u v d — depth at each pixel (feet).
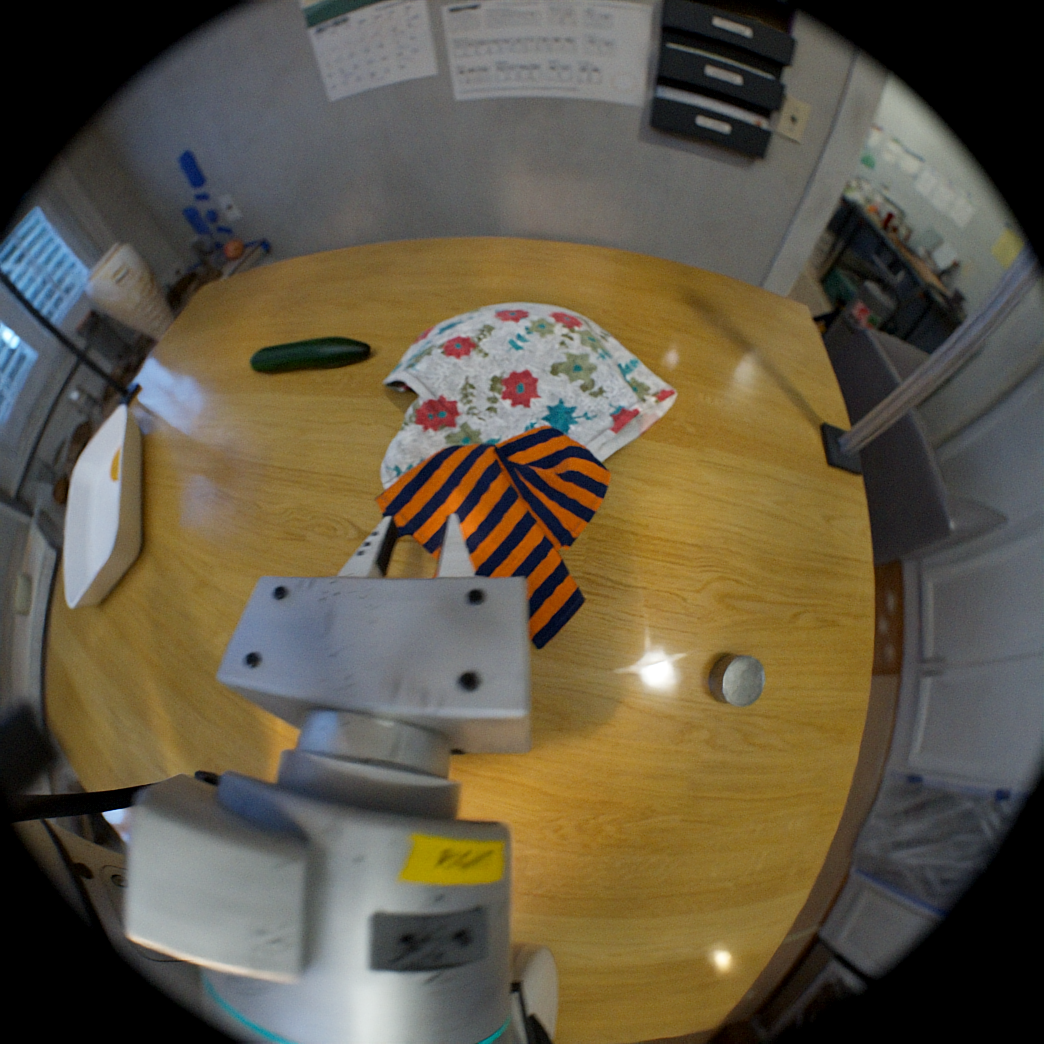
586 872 0.703
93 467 1.217
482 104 1.478
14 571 1.117
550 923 0.637
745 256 2.234
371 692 0.298
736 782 0.757
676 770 0.794
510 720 0.293
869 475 2.448
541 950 0.296
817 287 5.744
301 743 0.283
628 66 0.980
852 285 4.785
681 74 0.881
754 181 1.537
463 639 0.339
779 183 1.442
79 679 0.890
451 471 1.038
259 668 0.310
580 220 2.441
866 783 2.581
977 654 1.658
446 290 1.430
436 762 0.312
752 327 1.298
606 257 1.478
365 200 2.409
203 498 1.162
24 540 1.204
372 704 0.290
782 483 1.047
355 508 1.098
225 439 1.250
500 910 0.189
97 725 0.815
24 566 1.107
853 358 2.404
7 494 1.147
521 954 0.276
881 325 3.624
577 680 0.902
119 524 0.941
